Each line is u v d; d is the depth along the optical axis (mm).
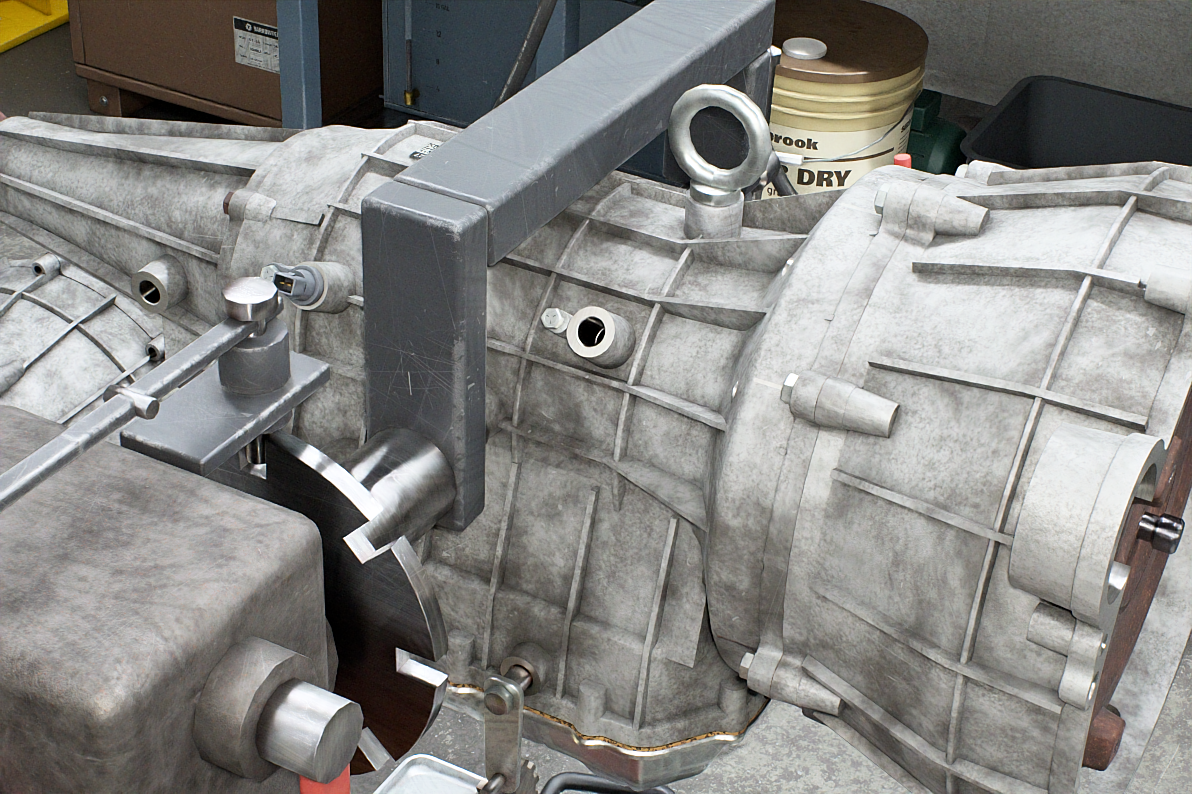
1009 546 983
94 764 791
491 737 1225
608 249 1184
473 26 3444
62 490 887
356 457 1107
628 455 1162
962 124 3651
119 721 783
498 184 1087
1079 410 975
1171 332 985
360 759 1058
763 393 1066
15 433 922
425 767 1966
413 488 1100
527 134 1140
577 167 1145
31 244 3520
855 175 3019
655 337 1150
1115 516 896
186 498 885
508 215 1087
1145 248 1023
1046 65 3682
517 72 3039
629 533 1183
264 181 1280
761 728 2542
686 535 1166
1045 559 916
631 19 1288
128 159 1365
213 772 854
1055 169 1136
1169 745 2544
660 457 1150
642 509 1175
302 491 984
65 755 796
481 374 1113
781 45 2989
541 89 1193
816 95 2939
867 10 3117
